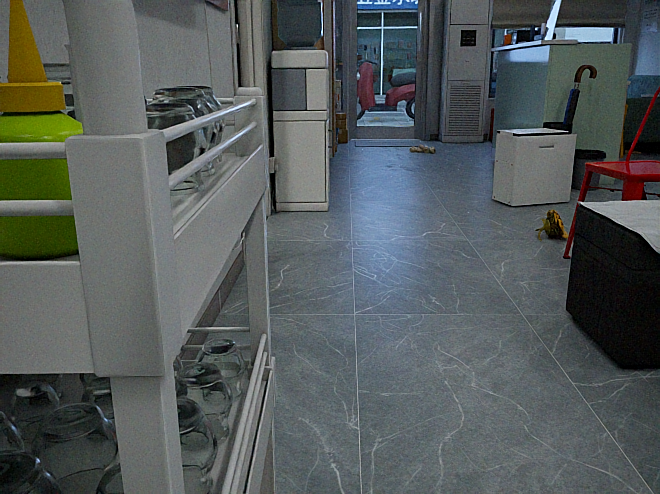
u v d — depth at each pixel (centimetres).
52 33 95.4
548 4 710.1
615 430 144.1
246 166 54.7
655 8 674.4
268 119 362.3
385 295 232.6
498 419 149.1
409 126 763.3
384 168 540.1
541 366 175.7
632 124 599.3
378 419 149.6
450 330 200.6
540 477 127.7
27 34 30.0
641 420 148.1
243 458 55.6
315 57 347.7
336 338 195.4
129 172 24.6
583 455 134.9
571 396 159.3
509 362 178.2
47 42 93.8
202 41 195.4
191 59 181.4
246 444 57.6
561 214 361.3
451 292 235.2
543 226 310.9
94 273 25.9
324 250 292.3
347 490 124.2
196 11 187.6
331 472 129.9
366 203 396.4
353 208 382.1
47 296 26.3
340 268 265.2
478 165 552.8
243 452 56.2
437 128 756.8
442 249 292.2
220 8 221.5
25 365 27.3
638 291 164.8
